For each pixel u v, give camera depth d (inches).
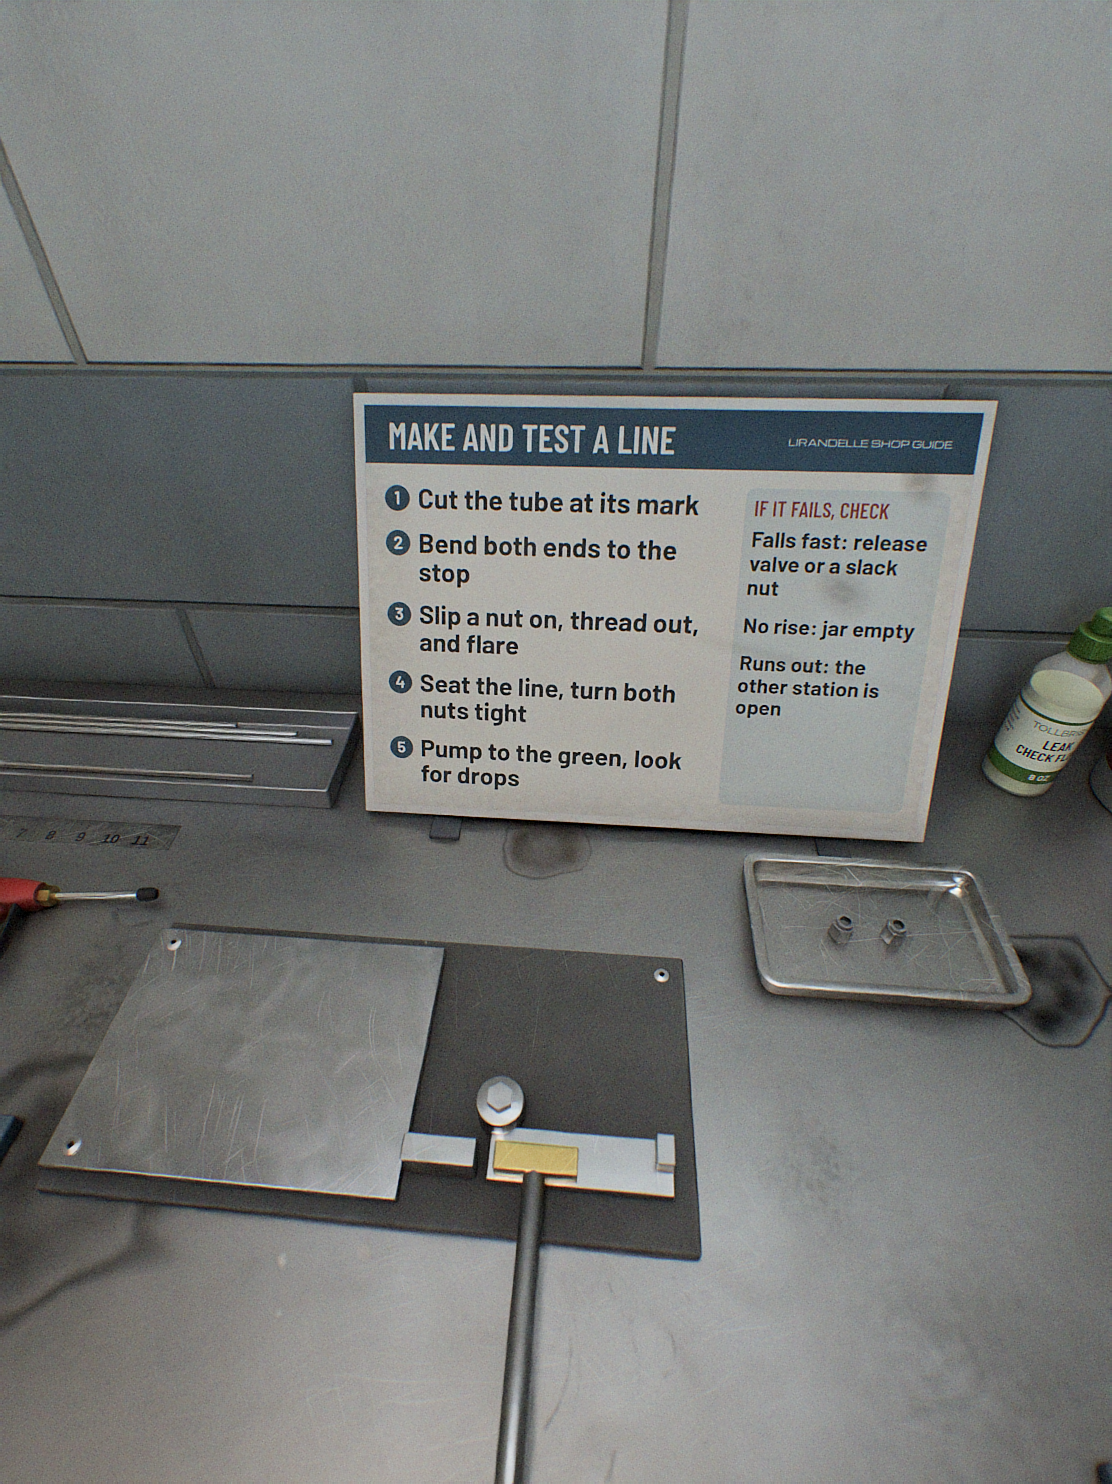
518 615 21.79
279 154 17.50
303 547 24.59
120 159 17.85
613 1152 16.01
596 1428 13.26
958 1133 16.75
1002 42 15.16
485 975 19.50
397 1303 14.64
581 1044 18.09
